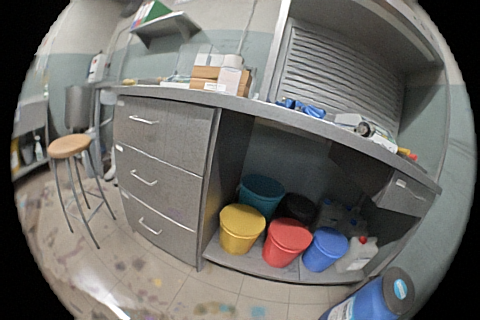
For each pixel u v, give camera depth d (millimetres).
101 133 1520
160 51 999
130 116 401
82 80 965
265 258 635
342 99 693
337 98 700
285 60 712
